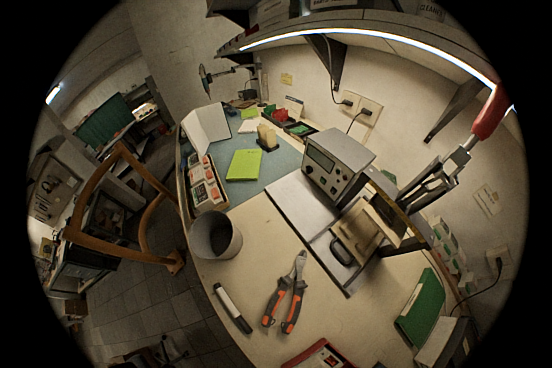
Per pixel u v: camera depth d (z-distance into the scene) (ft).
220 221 0.928
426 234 0.380
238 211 1.074
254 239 0.943
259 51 1.692
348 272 0.735
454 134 0.387
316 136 0.904
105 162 1.272
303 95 1.774
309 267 0.818
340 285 0.712
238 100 2.899
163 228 3.877
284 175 1.271
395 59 0.464
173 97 3.455
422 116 0.601
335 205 1.032
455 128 0.356
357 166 0.727
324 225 0.942
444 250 0.558
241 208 1.090
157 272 2.928
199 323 2.230
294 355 0.452
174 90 3.257
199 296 2.720
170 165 5.940
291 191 1.119
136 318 1.689
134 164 2.009
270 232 0.972
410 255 0.752
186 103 4.053
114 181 2.539
